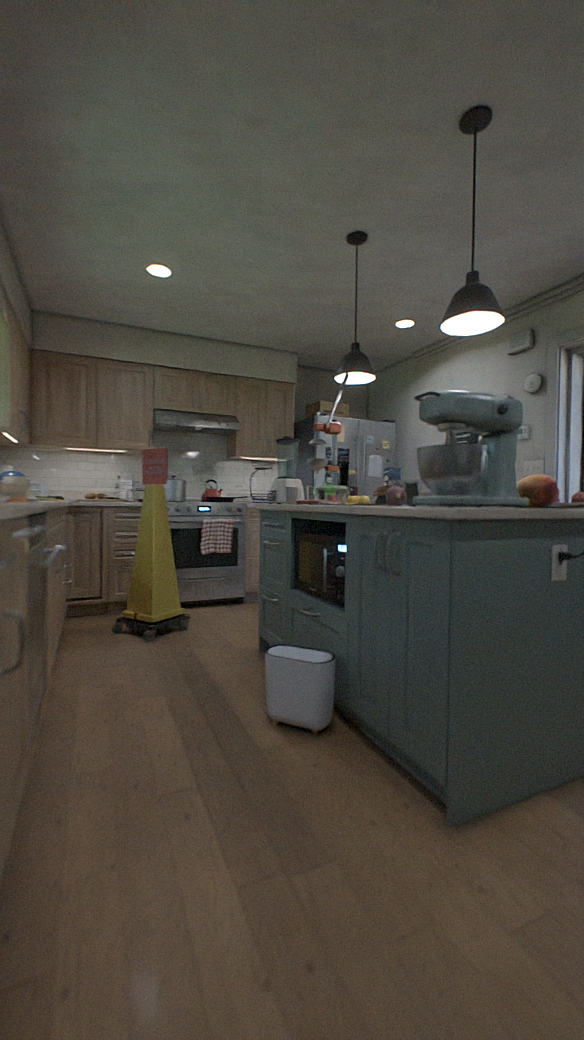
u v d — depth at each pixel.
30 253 2.710
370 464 4.366
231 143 1.862
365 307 3.404
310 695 1.722
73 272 2.930
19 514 1.023
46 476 3.878
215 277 2.975
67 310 3.518
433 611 1.322
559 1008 0.808
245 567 3.992
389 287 3.085
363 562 1.676
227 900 1.020
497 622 1.314
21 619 0.953
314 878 1.082
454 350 3.975
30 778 1.459
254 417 4.305
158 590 3.021
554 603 1.416
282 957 0.893
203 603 3.998
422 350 4.296
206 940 0.926
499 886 1.066
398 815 1.305
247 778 1.471
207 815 1.296
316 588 2.078
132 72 1.558
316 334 3.960
